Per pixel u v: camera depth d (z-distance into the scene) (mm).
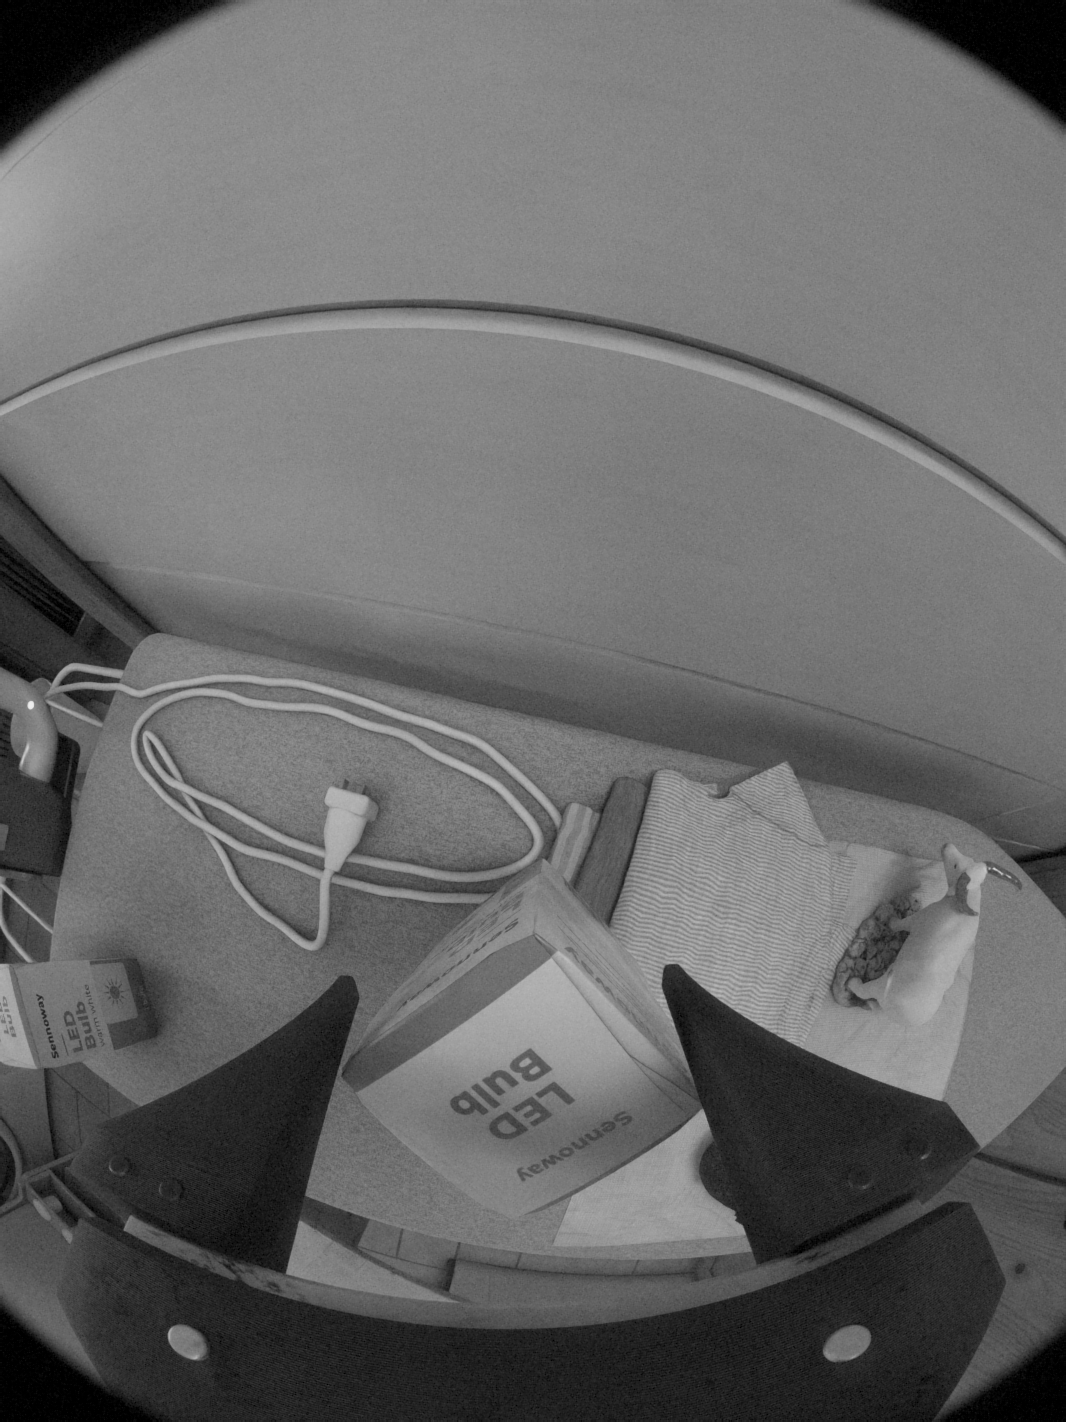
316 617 320
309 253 84
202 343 111
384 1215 198
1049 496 92
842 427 111
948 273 52
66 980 161
